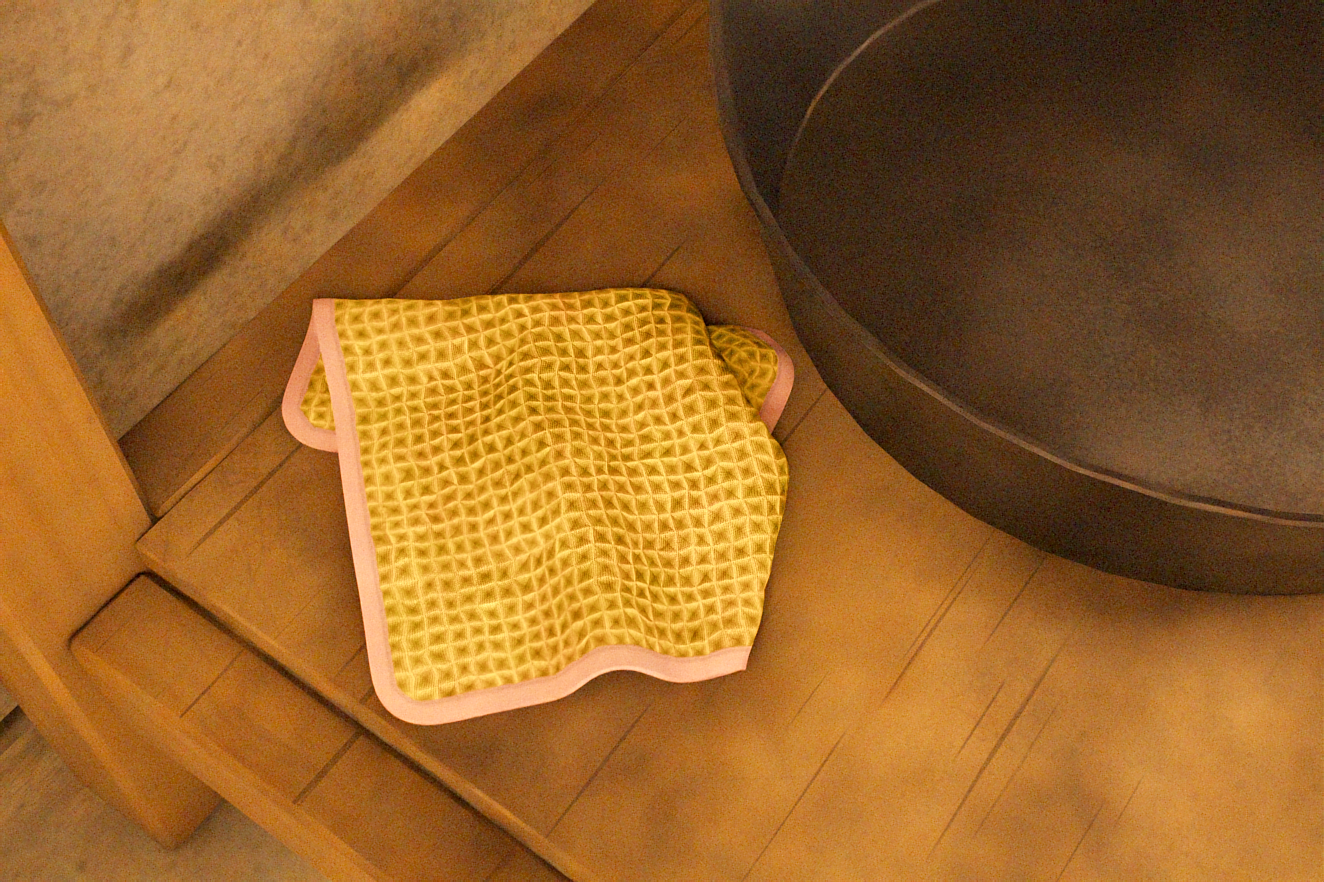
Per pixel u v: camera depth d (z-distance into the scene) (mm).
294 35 704
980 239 660
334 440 608
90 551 570
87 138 633
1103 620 572
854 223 665
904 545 588
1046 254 656
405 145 819
